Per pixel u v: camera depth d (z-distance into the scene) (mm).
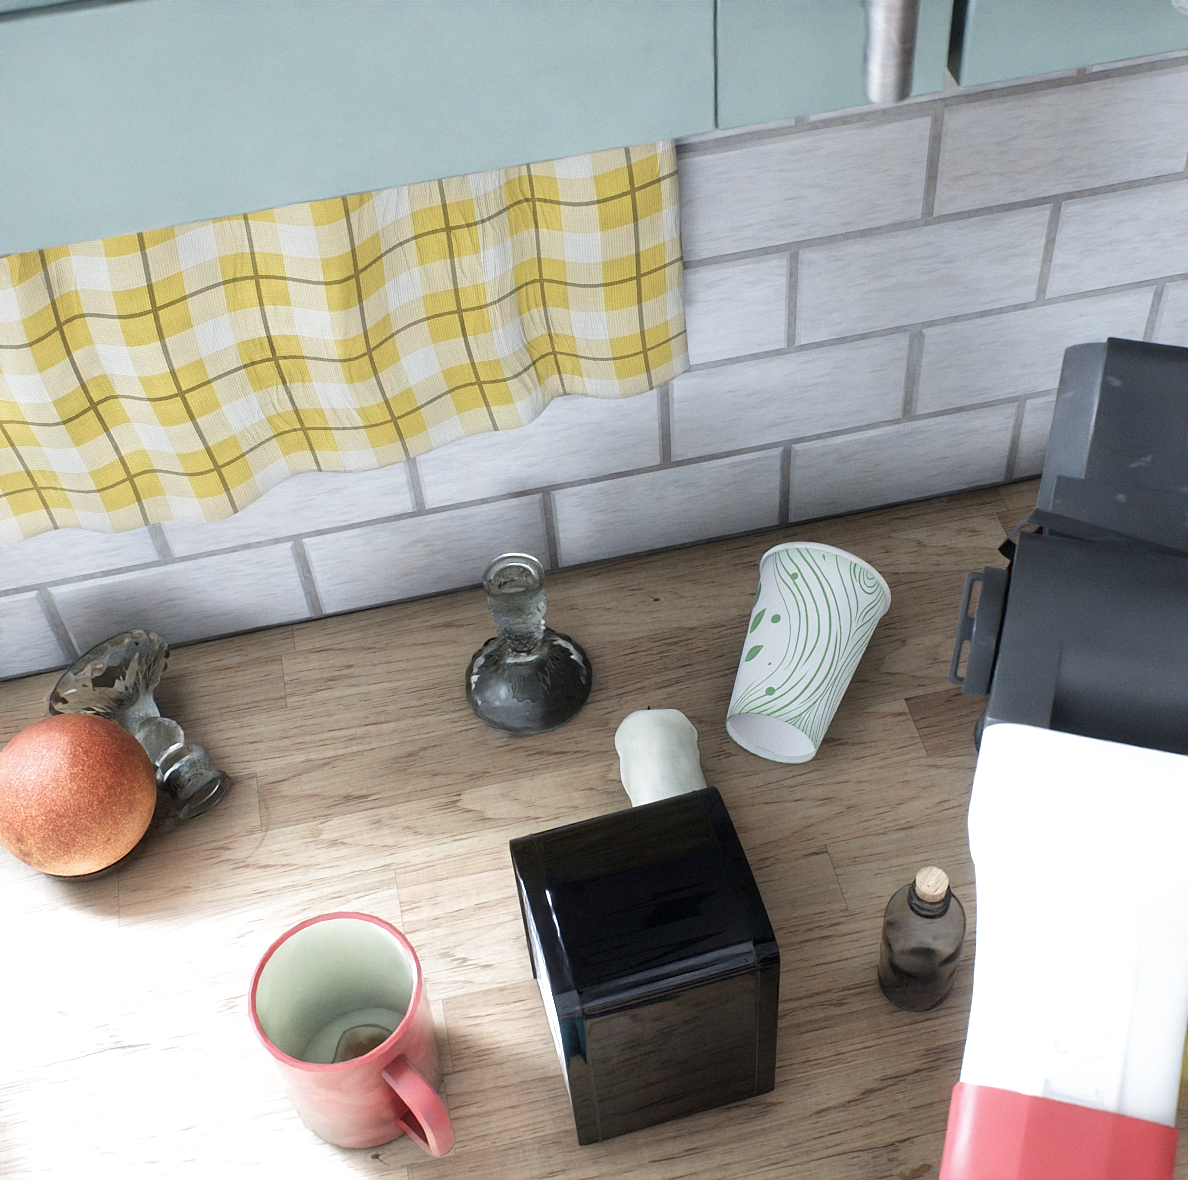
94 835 905
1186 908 400
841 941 899
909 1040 860
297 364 818
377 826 962
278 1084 865
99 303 766
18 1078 875
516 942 909
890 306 966
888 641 1027
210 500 855
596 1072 770
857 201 905
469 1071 863
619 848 769
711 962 733
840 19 426
